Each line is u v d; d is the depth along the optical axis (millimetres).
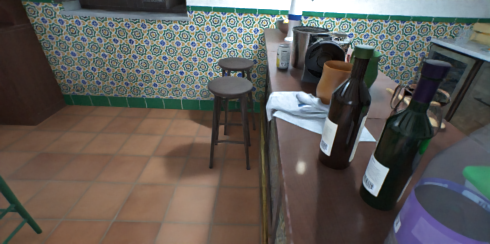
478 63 1776
